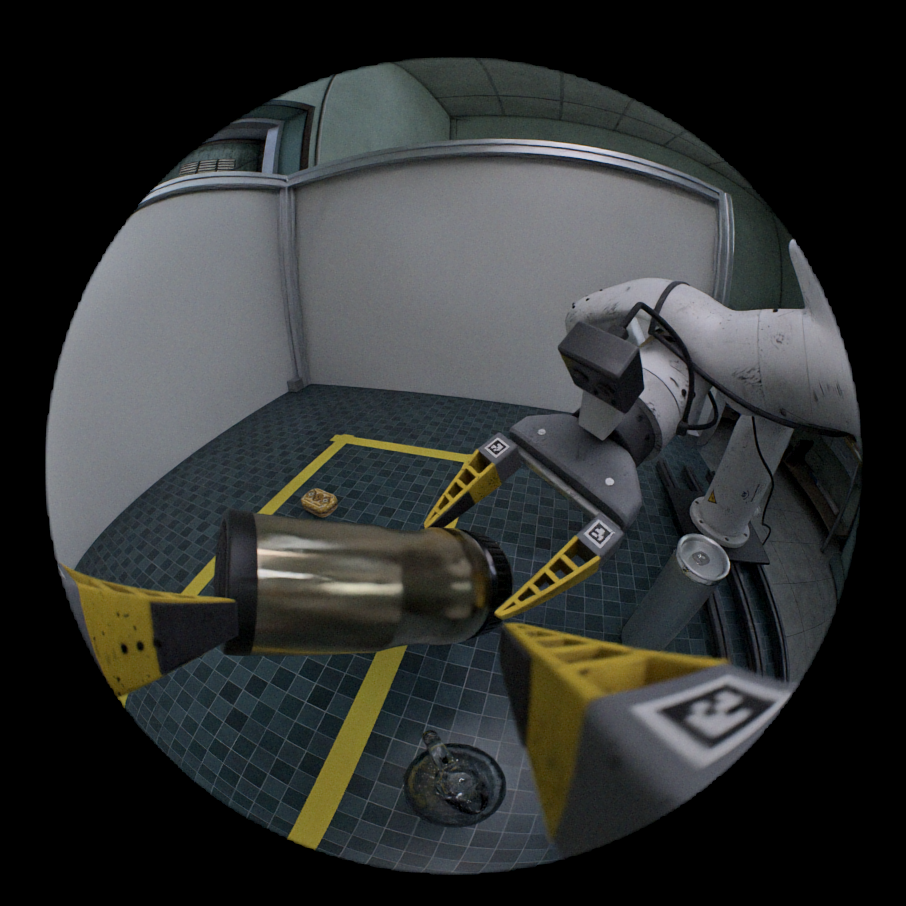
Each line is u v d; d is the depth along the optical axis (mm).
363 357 947
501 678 306
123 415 453
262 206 644
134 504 495
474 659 325
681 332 200
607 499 192
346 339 928
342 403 897
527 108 1903
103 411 397
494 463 238
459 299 788
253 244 677
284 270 811
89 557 347
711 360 189
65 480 299
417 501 551
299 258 814
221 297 642
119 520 449
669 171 428
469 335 834
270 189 638
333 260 800
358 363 962
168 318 510
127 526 440
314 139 914
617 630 346
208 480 580
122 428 456
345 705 272
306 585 123
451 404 892
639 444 209
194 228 474
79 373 305
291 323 898
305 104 679
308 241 779
